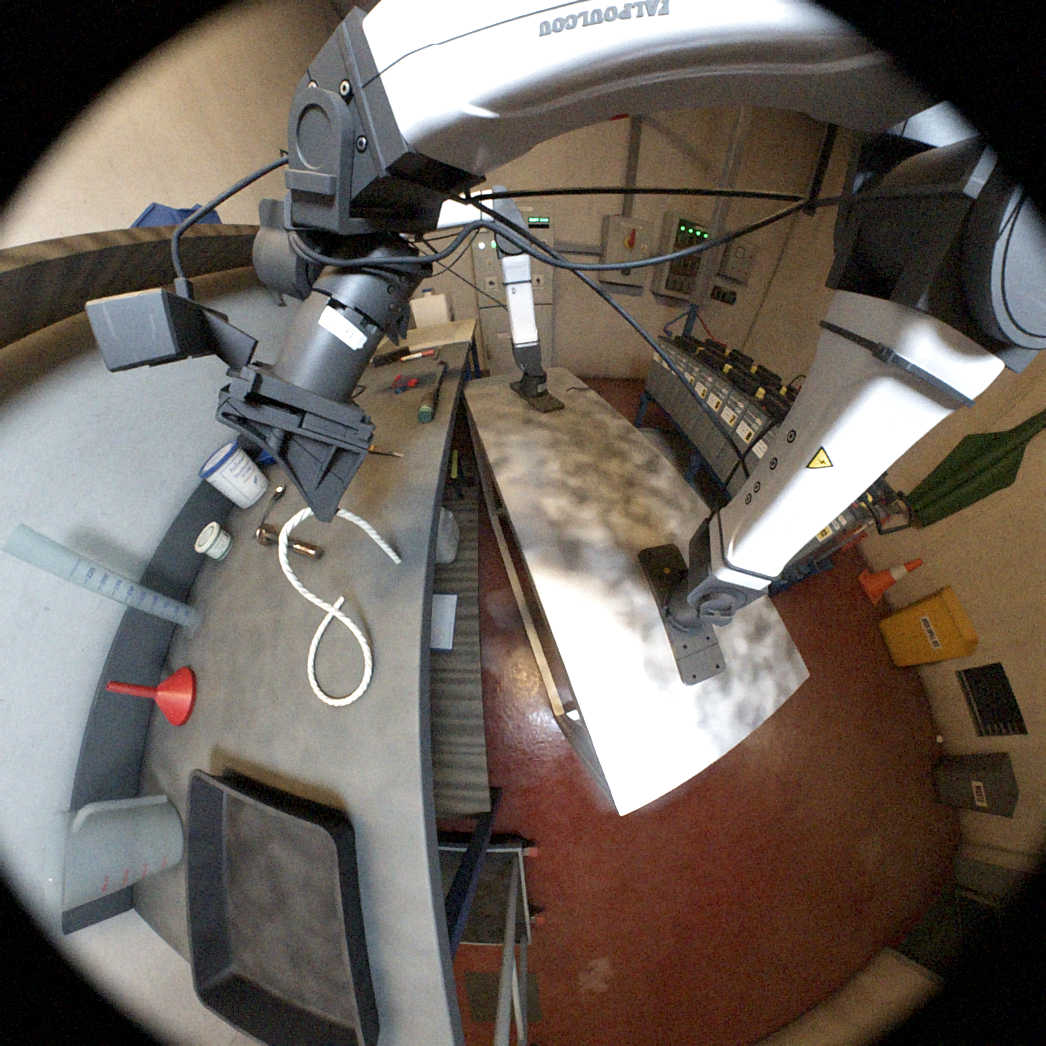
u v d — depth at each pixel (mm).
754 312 1539
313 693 215
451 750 650
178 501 276
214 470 292
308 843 118
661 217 1006
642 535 366
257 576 300
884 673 649
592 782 723
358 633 224
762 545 131
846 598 964
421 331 1148
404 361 768
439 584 972
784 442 95
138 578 189
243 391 71
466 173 53
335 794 157
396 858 127
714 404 821
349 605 275
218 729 169
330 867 108
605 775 204
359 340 106
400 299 107
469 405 599
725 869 412
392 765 181
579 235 1224
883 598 897
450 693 754
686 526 372
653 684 254
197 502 311
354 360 113
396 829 145
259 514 379
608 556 350
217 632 245
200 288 197
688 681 242
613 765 209
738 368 741
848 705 642
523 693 938
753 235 912
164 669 196
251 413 86
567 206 1024
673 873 455
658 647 277
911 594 690
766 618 277
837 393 55
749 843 449
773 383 698
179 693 167
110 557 141
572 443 490
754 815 515
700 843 507
